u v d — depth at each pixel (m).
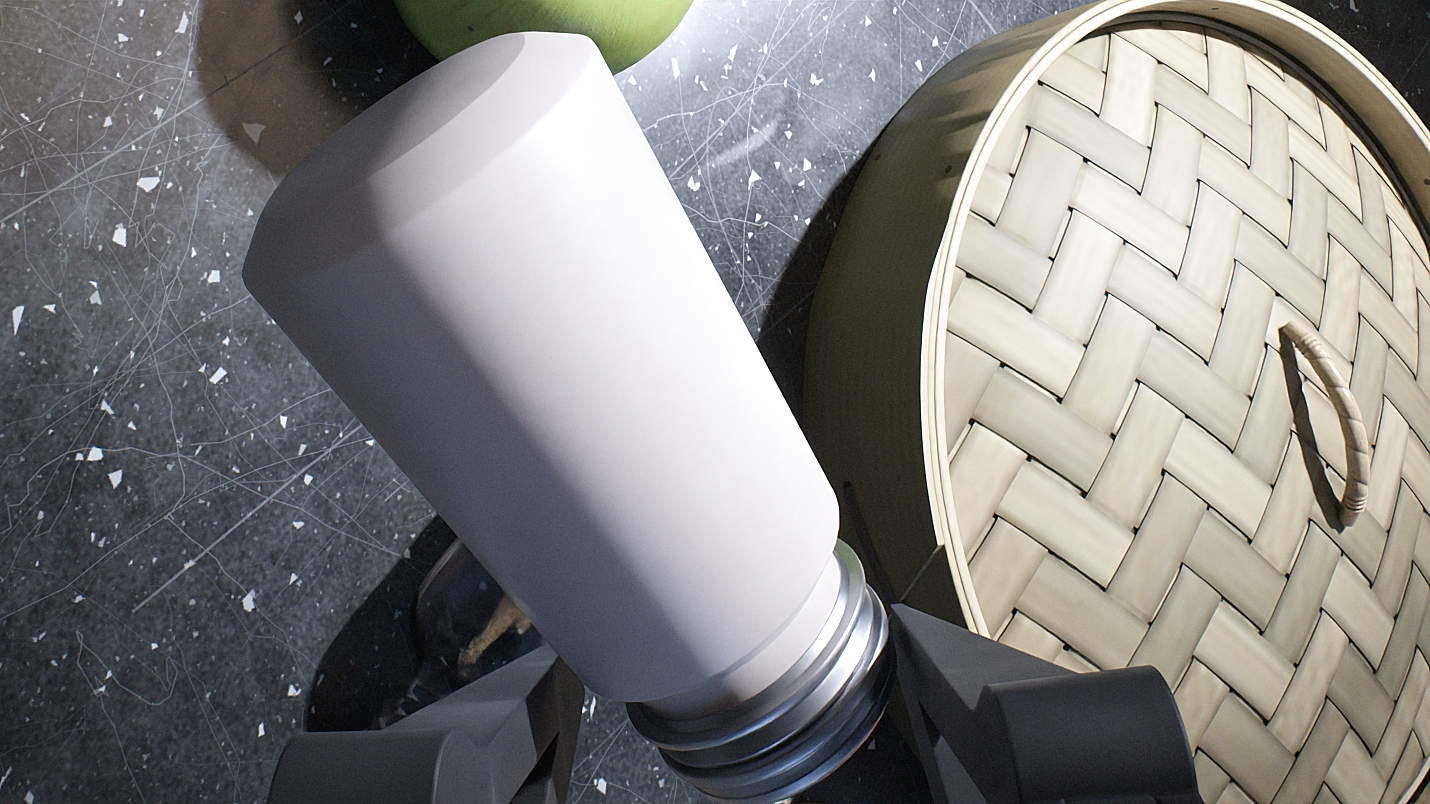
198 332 0.366
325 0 0.400
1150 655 0.423
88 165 0.362
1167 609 0.425
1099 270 0.443
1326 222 0.488
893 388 0.414
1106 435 0.428
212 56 0.382
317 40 0.396
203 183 0.374
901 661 0.252
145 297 0.362
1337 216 0.494
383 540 0.377
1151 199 0.458
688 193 0.441
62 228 0.356
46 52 0.363
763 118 0.459
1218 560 0.432
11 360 0.345
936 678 0.224
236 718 0.352
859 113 0.477
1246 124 0.491
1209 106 0.487
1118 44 0.488
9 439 0.342
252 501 0.364
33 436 0.344
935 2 0.502
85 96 0.365
